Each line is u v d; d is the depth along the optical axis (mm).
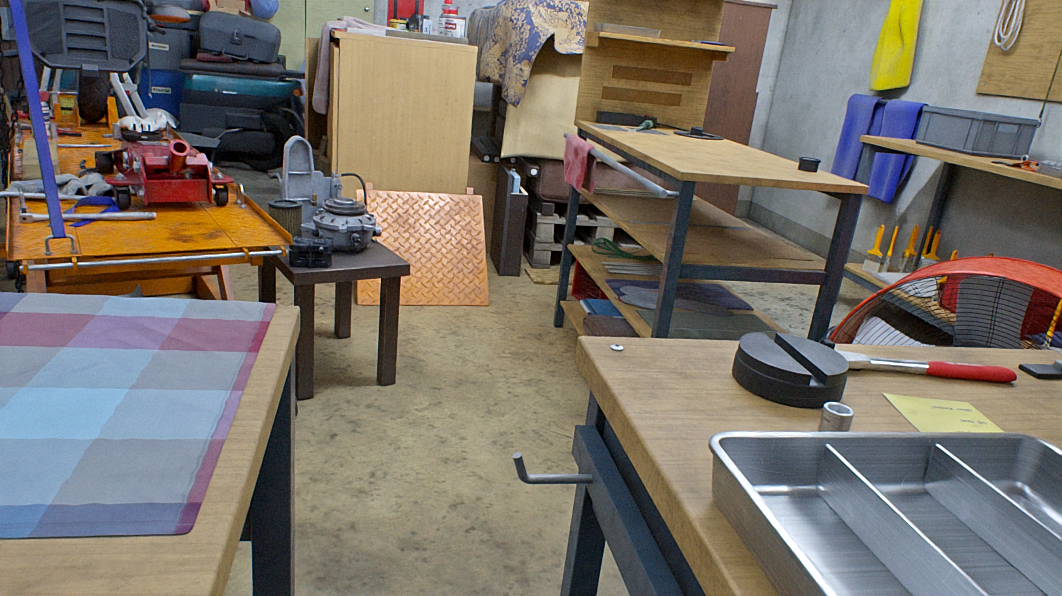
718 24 2769
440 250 3208
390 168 3244
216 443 417
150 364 499
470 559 1630
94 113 3160
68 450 395
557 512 1829
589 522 712
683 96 2839
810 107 4888
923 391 650
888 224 4093
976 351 766
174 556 329
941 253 3699
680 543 445
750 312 2342
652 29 2582
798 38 5063
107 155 2365
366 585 1520
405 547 1645
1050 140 3120
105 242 1726
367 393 2316
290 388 622
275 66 5085
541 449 2106
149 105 5389
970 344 1563
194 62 4953
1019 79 3269
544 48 3414
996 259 1677
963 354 753
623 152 2278
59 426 416
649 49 2755
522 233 3566
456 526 1734
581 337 686
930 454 482
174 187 2010
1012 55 3311
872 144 3487
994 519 430
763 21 3809
